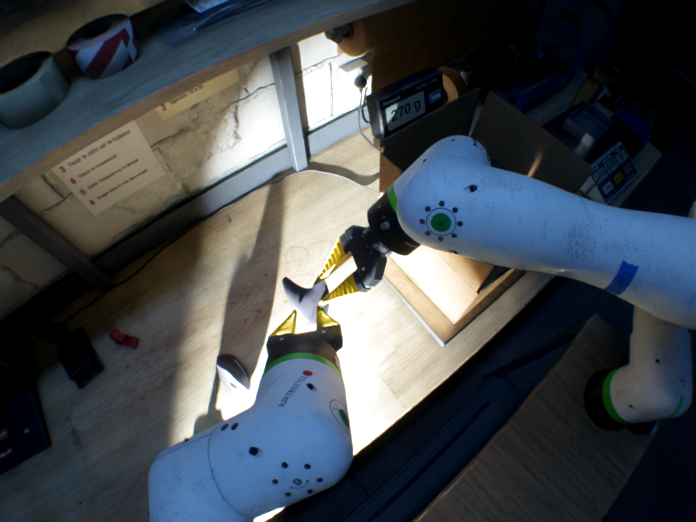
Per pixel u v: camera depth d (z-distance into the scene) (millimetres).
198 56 442
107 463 750
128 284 971
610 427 725
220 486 292
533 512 673
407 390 834
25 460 739
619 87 2065
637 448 715
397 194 514
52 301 892
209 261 1002
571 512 664
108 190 802
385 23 639
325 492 1478
